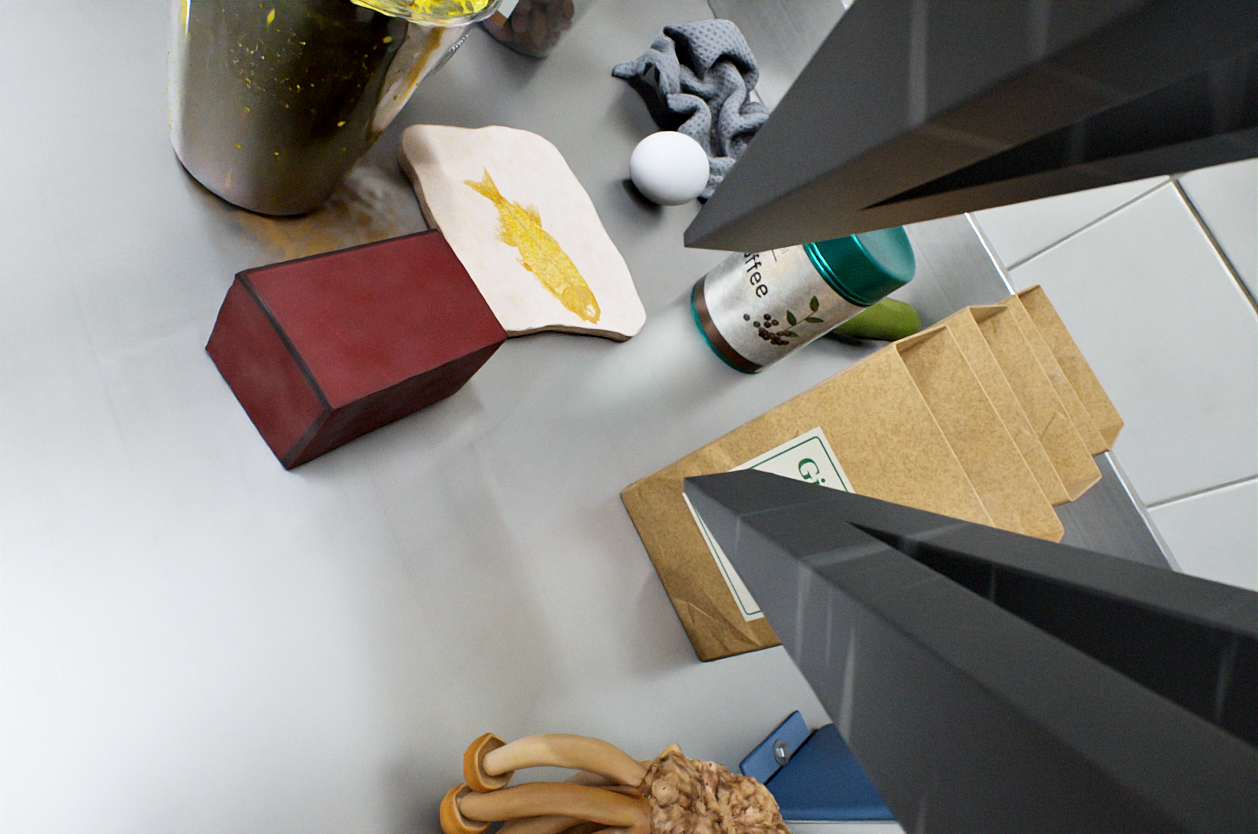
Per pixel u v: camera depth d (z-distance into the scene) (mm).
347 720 218
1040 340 337
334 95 215
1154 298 481
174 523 211
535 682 263
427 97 359
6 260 212
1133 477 509
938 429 221
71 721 179
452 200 326
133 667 191
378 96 223
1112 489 502
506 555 277
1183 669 51
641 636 302
